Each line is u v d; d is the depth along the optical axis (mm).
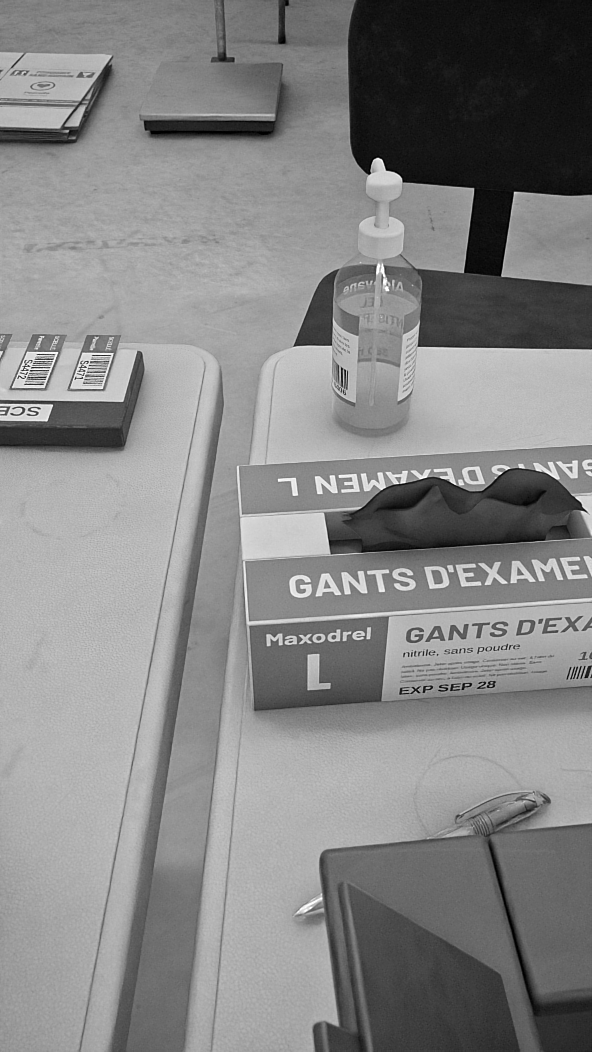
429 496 512
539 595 496
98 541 636
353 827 485
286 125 3051
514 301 1328
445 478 564
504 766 509
